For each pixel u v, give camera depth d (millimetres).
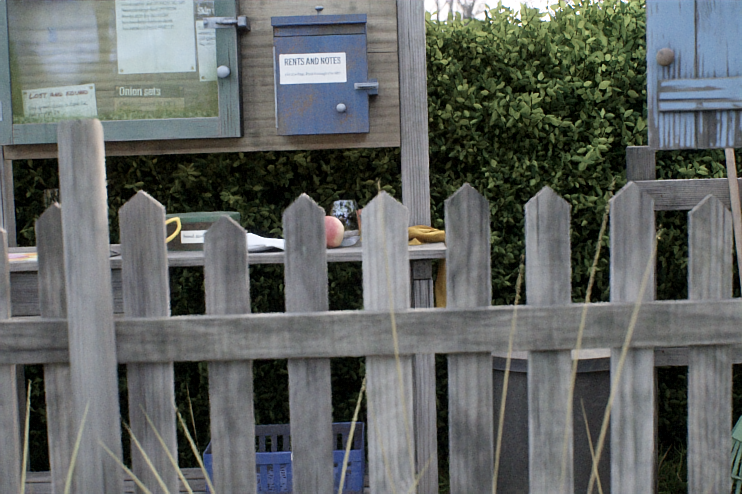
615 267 1909
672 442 3768
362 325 1895
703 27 2217
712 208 1899
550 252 1907
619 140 3622
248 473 1943
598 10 3884
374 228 1906
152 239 1910
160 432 1938
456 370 1925
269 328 1897
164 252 1912
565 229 1904
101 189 1825
